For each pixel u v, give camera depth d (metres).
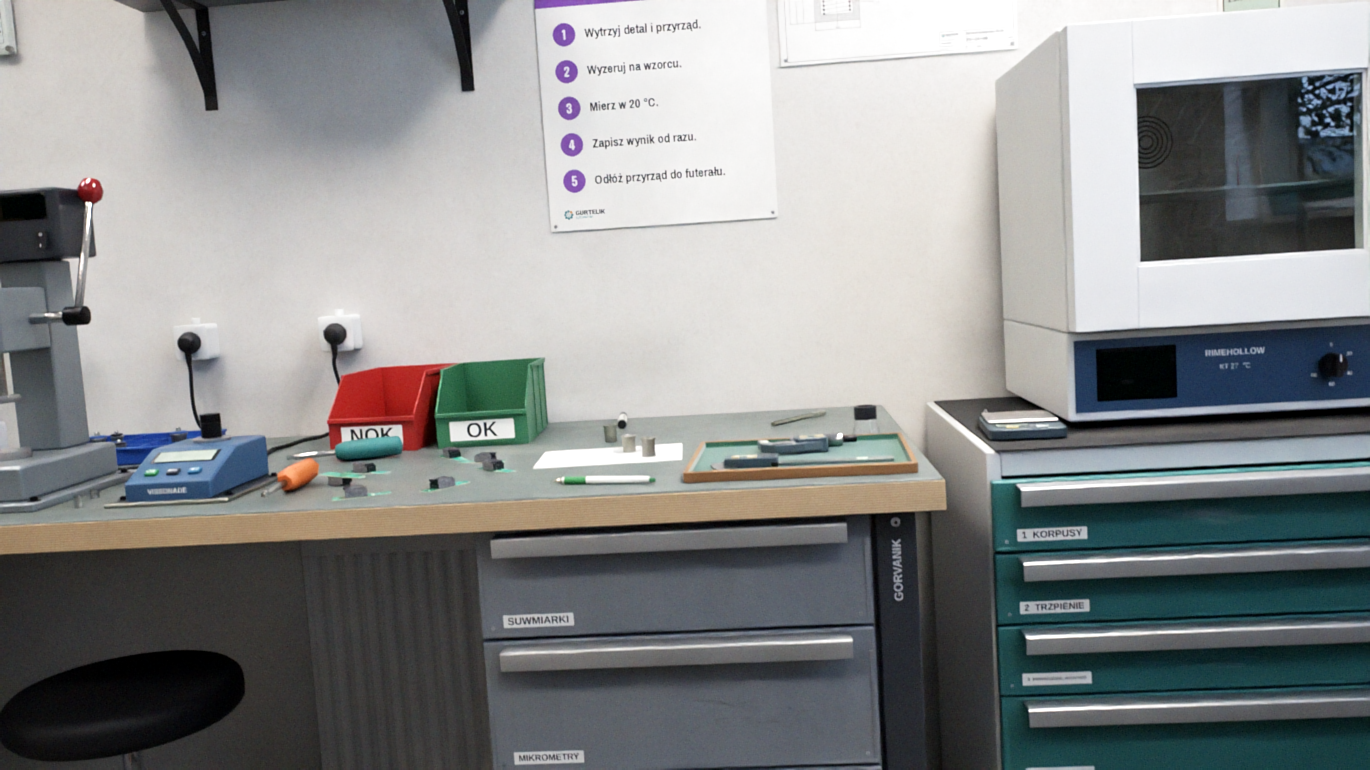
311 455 1.817
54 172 2.210
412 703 2.162
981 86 2.077
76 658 2.305
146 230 2.209
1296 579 1.513
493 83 2.136
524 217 2.157
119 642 2.295
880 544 1.435
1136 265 1.582
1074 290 1.593
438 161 2.158
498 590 1.469
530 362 2.119
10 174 2.216
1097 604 1.534
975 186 2.095
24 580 2.296
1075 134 1.571
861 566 1.434
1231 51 1.547
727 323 2.150
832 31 2.083
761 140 2.110
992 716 1.602
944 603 2.023
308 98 2.163
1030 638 1.510
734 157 2.117
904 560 1.435
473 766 2.166
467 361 2.191
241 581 2.265
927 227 2.108
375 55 2.146
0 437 1.960
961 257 2.109
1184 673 1.535
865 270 2.123
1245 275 1.574
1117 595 1.531
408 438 1.904
